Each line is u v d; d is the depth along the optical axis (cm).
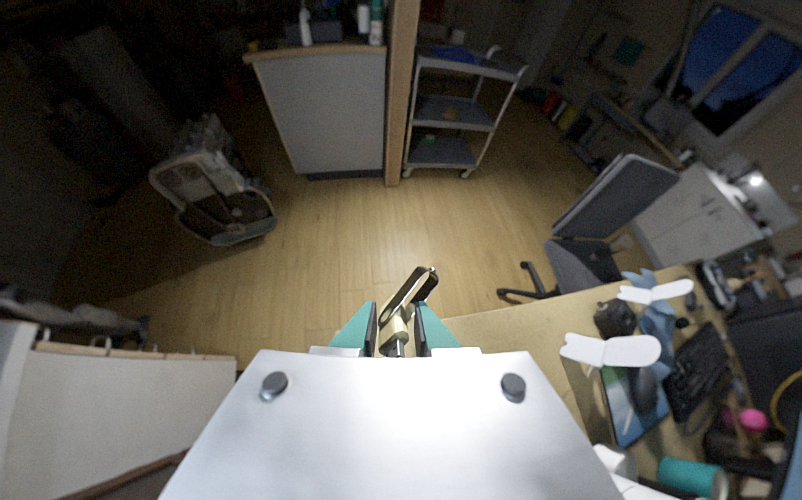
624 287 36.1
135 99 63.1
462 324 30.5
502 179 164.6
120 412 26.4
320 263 112.4
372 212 132.6
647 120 134.4
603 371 27.7
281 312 97.5
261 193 82.9
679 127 108.3
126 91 57.5
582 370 28.0
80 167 92.4
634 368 26.7
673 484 15.3
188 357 51.9
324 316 99.2
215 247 109.7
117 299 84.0
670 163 134.0
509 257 126.8
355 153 126.0
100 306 79.4
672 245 120.9
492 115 229.6
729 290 36.6
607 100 146.6
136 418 29.7
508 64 295.2
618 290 36.4
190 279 98.2
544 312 32.6
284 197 132.4
